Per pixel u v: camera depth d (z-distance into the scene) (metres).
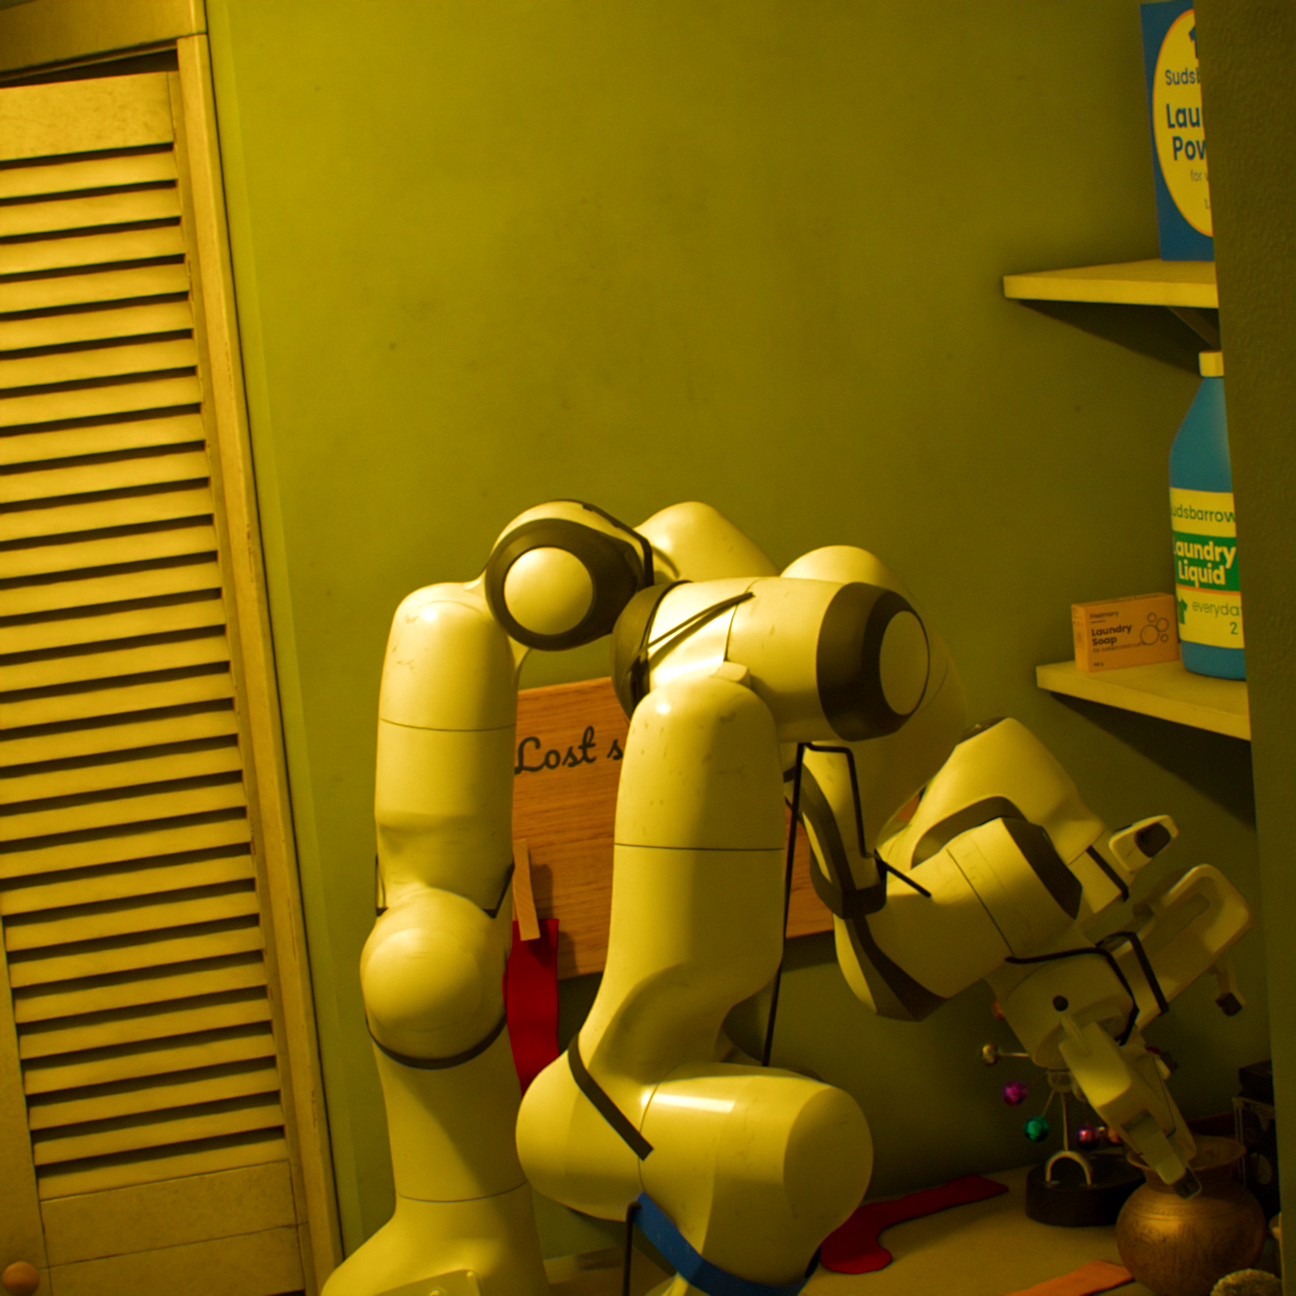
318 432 3.270
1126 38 3.502
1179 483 3.372
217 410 3.366
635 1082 2.451
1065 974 2.859
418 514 3.309
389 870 3.107
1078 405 3.523
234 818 3.446
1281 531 1.198
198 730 3.417
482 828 3.043
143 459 3.386
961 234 3.464
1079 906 2.876
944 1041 3.542
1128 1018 2.911
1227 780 3.620
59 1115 3.417
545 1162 2.487
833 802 2.696
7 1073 3.393
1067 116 3.489
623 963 2.447
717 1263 2.414
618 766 3.382
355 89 3.250
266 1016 3.464
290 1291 3.516
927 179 3.446
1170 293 3.182
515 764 3.347
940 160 3.449
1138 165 3.520
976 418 3.488
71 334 3.343
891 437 3.460
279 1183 3.482
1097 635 3.456
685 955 2.422
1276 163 1.167
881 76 3.420
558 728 3.358
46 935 3.396
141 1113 3.455
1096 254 3.514
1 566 3.349
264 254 3.237
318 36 3.234
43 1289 3.424
